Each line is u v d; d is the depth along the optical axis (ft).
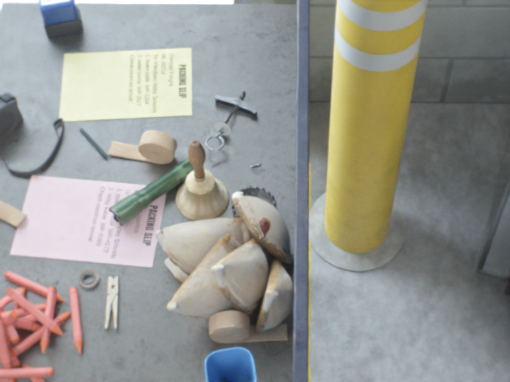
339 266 8.365
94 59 5.542
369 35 6.019
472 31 8.372
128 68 5.504
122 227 4.977
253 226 4.623
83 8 5.746
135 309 4.746
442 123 9.136
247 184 5.101
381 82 6.393
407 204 8.693
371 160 7.178
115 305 4.725
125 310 4.744
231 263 4.394
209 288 4.485
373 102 6.577
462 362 7.922
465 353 7.961
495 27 8.322
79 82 5.459
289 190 5.078
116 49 5.583
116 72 5.491
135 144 5.243
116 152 5.196
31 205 5.053
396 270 8.359
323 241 8.479
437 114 9.190
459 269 8.353
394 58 6.201
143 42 5.606
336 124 7.042
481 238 8.503
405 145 9.017
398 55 6.188
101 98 5.400
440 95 9.152
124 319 4.719
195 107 5.362
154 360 4.609
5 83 5.471
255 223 4.631
